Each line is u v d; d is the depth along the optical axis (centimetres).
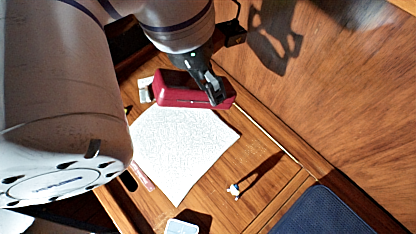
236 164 68.8
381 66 37.4
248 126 74.1
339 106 50.9
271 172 67.6
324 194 60.3
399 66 35.1
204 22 26.7
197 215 62.7
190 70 37.2
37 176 11.7
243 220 62.0
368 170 57.2
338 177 66.7
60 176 12.9
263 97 75.1
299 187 65.8
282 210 63.0
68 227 76.3
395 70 36.0
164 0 22.0
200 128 73.6
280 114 73.7
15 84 11.2
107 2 20.1
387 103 41.0
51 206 114.4
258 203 63.9
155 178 66.7
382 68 37.5
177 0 22.4
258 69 66.8
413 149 42.7
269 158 69.5
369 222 61.3
